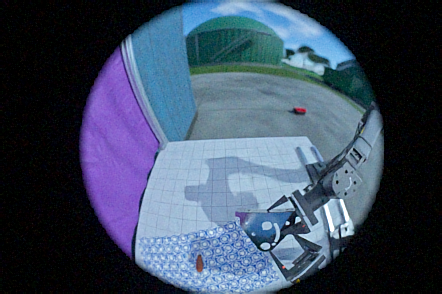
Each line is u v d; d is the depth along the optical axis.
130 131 0.347
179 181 0.454
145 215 0.315
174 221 0.324
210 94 3.215
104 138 0.203
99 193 0.148
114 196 0.215
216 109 2.429
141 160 0.421
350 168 0.110
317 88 5.951
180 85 1.255
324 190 0.157
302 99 3.304
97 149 0.167
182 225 0.317
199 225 0.325
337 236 0.200
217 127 1.929
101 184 0.170
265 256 0.235
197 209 0.371
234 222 0.338
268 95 3.218
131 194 0.316
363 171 1.089
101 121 0.185
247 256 0.242
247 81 4.616
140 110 0.405
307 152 0.573
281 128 1.929
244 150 0.589
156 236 0.263
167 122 1.018
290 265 0.190
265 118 2.160
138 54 0.392
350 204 0.781
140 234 0.247
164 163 0.521
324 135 1.831
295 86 4.861
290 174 0.477
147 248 0.211
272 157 0.553
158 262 0.181
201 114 2.281
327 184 0.144
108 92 0.188
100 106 0.166
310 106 2.897
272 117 2.201
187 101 1.585
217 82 4.456
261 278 0.169
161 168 0.498
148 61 0.530
